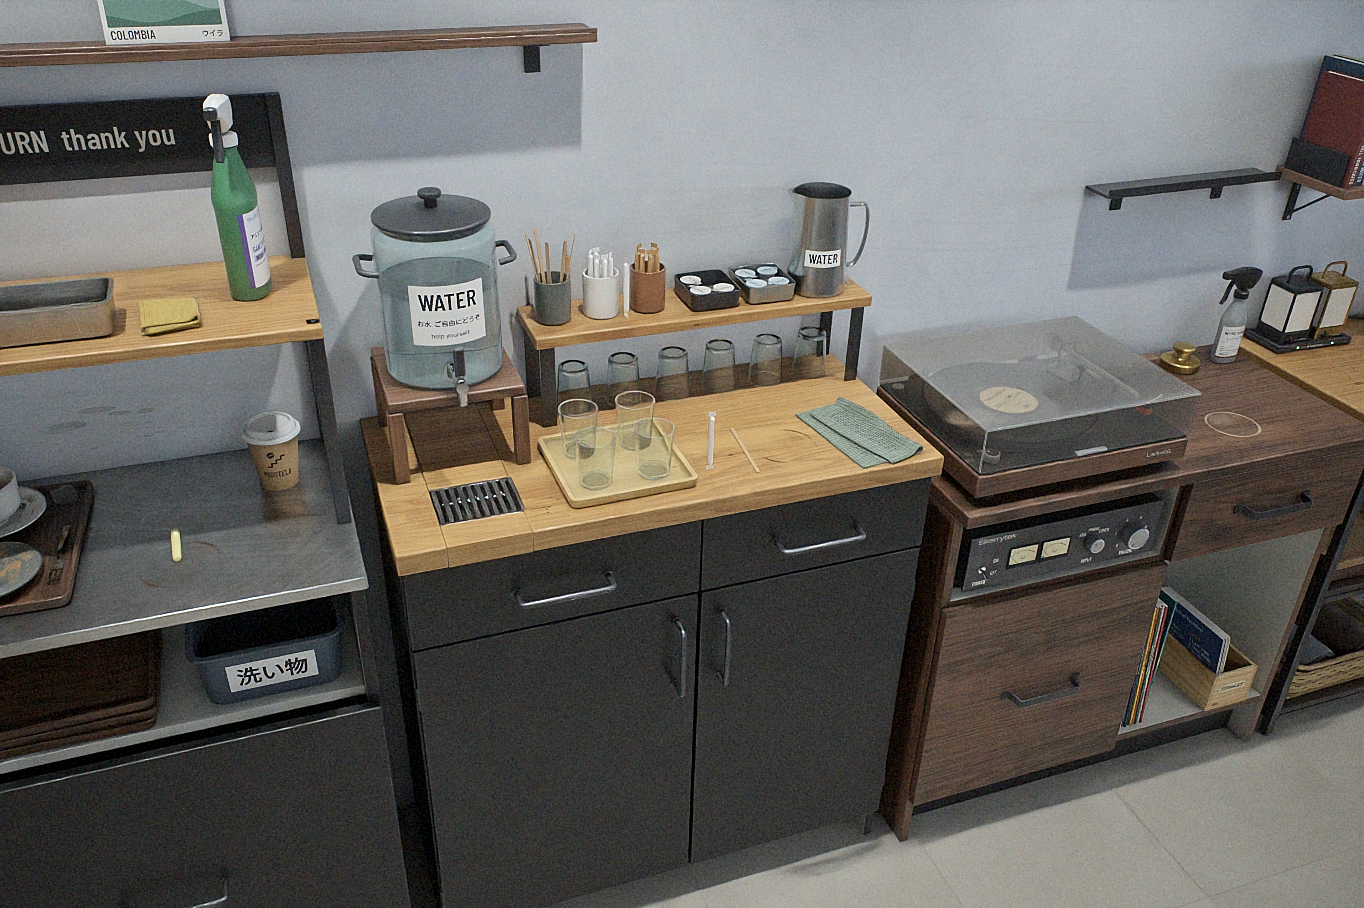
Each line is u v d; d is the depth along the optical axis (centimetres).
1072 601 206.3
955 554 192.5
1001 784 239.3
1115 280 230.2
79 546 157.5
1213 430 211.4
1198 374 231.4
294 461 172.1
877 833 229.9
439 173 172.5
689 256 194.1
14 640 142.3
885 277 210.3
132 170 156.7
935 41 190.3
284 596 151.8
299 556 158.5
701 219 191.4
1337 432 211.7
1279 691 249.9
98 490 171.7
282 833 172.5
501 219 179.4
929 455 181.4
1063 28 197.6
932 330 220.2
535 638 172.3
